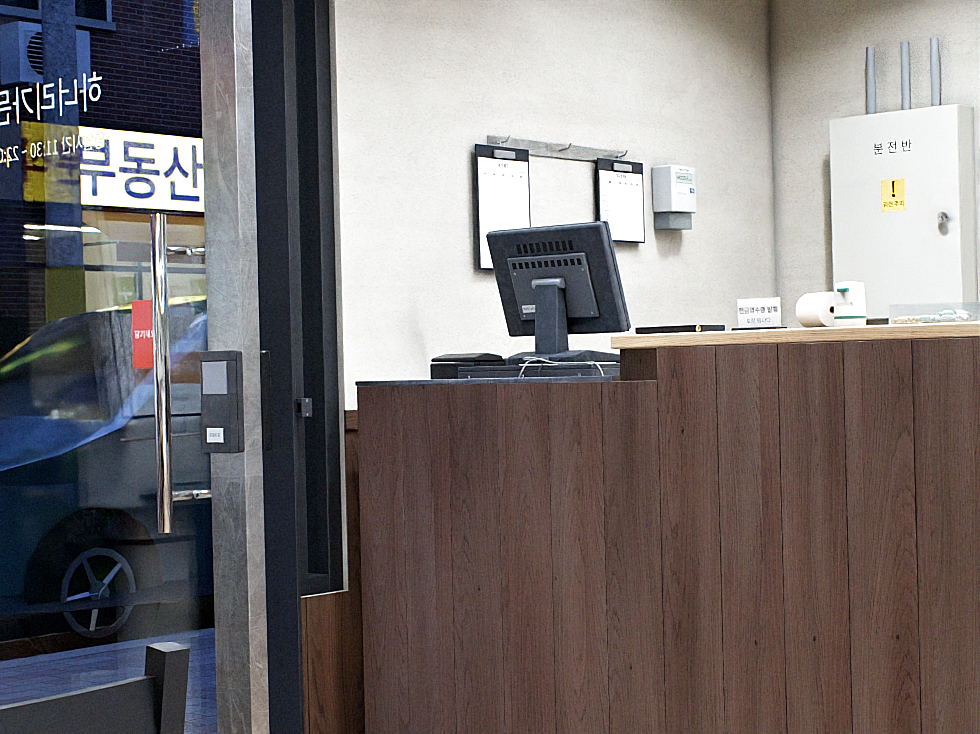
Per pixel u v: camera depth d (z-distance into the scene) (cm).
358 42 469.7
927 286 570.1
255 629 310.3
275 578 454.7
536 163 523.1
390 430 448.2
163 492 315.0
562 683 415.2
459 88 498.7
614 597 405.4
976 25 570.0
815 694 373.1
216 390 308.5
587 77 541.8
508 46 514.7
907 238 574.2
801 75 610.3
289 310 449.8
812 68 607.6
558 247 445.9
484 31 507.0
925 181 570.0
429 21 490.1
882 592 363.0
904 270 575.1
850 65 598.5
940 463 354.5
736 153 601.3
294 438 449.9
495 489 427.0
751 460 382.0
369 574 453.6
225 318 311.8
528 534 420.8
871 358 363.7
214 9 312.3
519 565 422.7
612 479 405.2
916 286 572.5
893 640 361.6
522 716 422.9
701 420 389.8
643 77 563.0
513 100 515.9
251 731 309.4
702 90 587.0
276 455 453.7
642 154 561.9
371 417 452.3
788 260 614.7
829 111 603.7
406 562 445.5
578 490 411.3
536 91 523.7
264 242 455.1
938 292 567.8
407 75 483.3
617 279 440.5
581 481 410.7
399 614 447.3
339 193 463.7
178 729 134.2
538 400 418.3
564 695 414.9
